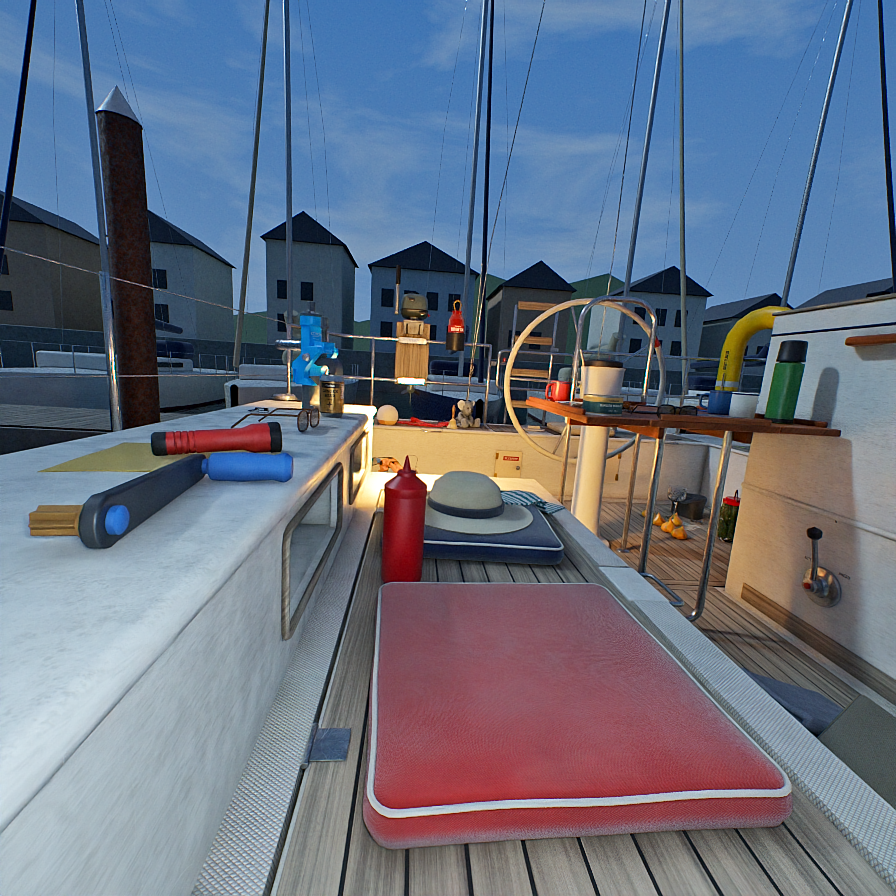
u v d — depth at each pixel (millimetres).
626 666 551
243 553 373
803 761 502
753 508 1737
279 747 471
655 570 2014
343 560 917
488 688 496
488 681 507
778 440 1638
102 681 213
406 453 3059
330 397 1209
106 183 5058
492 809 379
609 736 444
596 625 636
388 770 397
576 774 405
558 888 362
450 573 889
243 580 410
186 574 306
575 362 2033
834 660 1399
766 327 3080
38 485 480
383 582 835
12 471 527
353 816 407
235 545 366
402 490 788
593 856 387
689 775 415
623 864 383
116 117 4956
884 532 1270
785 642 1519
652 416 1455
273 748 470
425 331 3346
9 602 264
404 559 812
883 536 1273
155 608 266
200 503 452
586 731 447
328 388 1204
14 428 6091
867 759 834
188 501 456
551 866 377
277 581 518
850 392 1388
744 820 408
